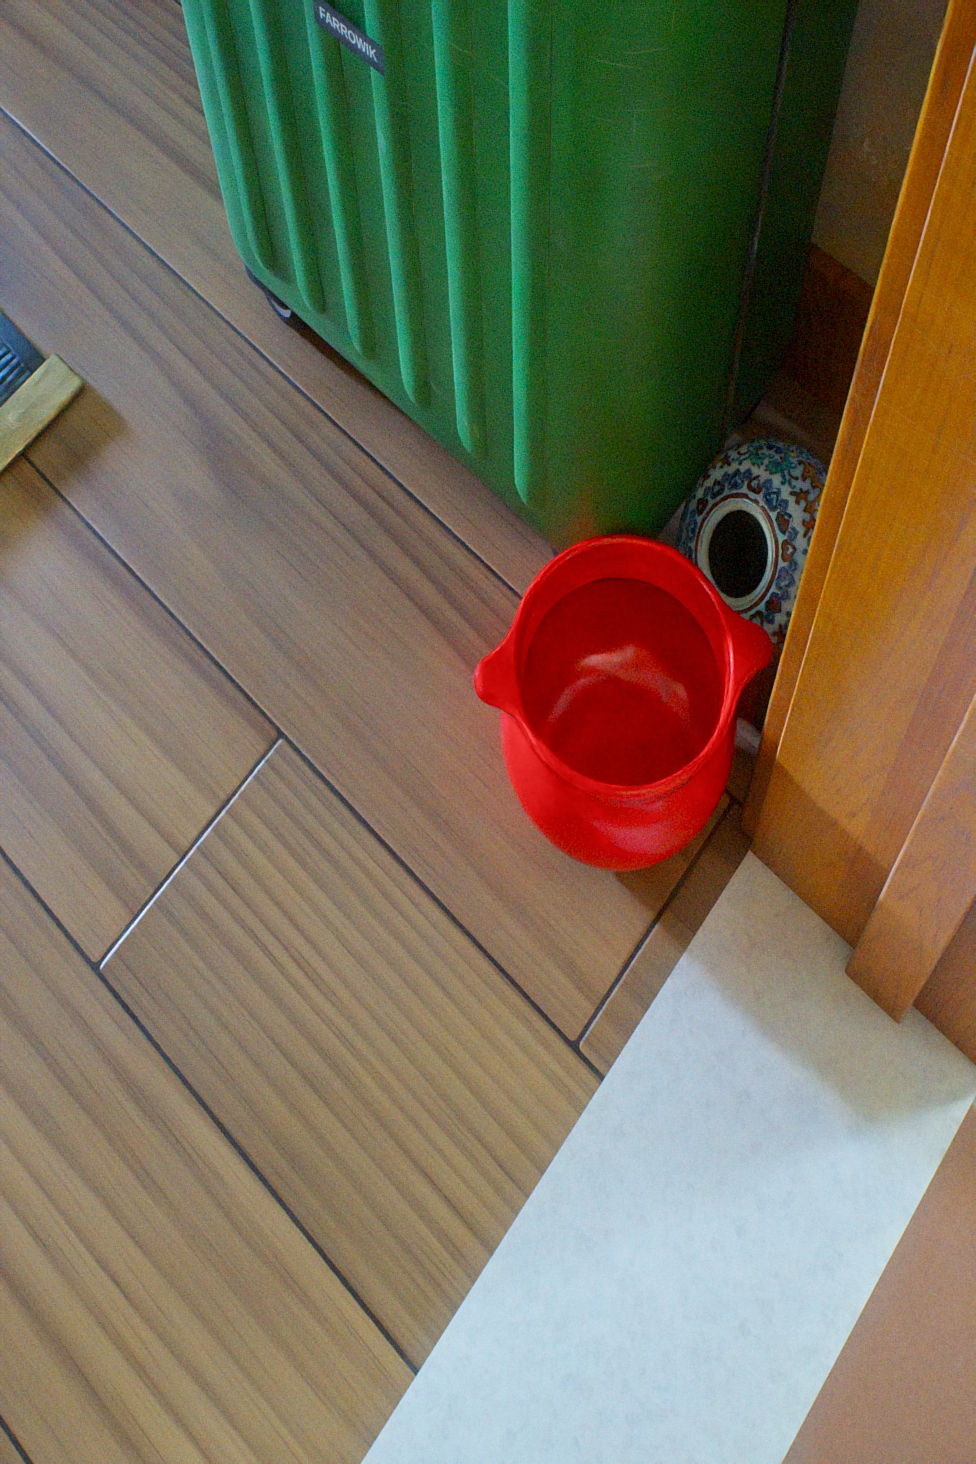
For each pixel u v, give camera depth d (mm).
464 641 759
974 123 360
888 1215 630
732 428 723
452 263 618
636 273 550
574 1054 666
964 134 364
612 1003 675
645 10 461
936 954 598
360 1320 621
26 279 877
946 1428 595
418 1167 647
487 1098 659
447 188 586
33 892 710
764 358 712
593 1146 648
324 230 695
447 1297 624
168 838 719
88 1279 633
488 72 524
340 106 613
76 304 868
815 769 608
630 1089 658
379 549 786
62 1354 620
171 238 887
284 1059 670
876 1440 594
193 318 859
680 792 643
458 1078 663
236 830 719
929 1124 646
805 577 542
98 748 742
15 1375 617
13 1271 635
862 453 466
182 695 753
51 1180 651
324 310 748
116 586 782
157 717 748
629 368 591
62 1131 660
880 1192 635
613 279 552
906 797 567
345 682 752
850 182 720
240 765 734
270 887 706
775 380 823
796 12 533
